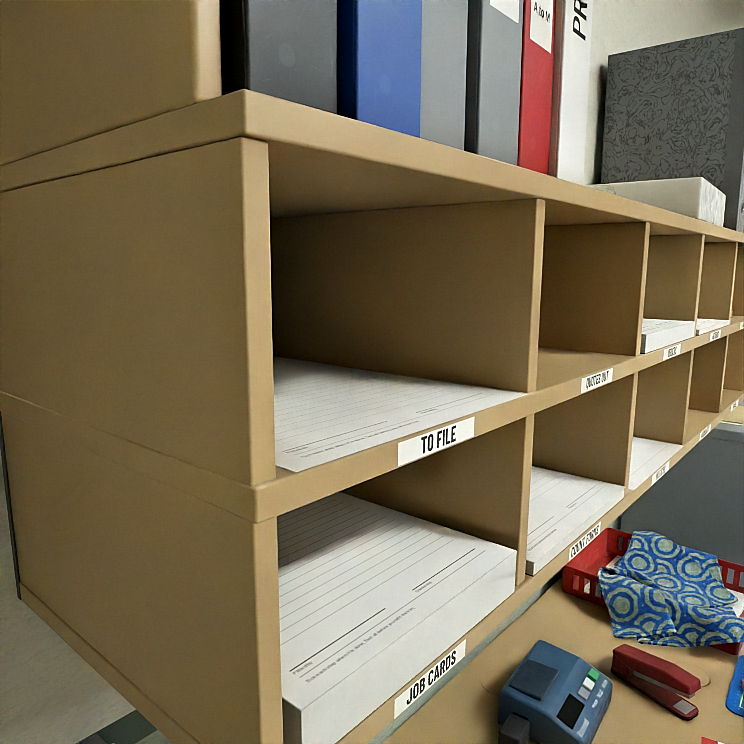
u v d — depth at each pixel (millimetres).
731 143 1057
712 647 1085
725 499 1451
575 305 641
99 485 334
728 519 1452
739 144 1049
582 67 459
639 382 844
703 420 953
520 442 432
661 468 730
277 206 467
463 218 438
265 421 241
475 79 355
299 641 327
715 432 1447
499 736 845
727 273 966
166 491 285
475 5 348
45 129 320
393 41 291
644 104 1142
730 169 1064
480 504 461
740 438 1413
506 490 445
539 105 425
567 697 883
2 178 368
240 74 240
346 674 300
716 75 1058
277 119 224
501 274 424
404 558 423
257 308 232
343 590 380
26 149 339
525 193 381
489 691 974
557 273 649
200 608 279
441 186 349
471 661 1050
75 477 354
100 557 346
